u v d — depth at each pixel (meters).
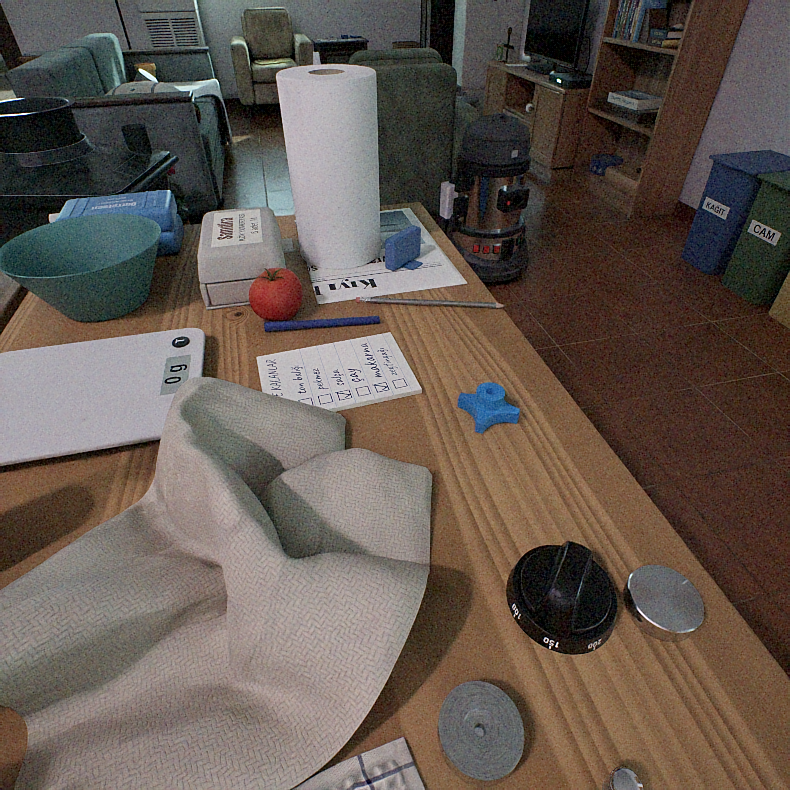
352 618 0.260
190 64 3.783
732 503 1.299
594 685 0.289
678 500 1.308
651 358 1.778
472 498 0.392
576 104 2.950
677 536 0.364
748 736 0.269
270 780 0.246
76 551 0.312
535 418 0.460
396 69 2.028
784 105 2.114
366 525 0.353
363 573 0.271
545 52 3.349
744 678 0.291
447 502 0.389
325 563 0.267
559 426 0.451
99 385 0.475
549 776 0.257
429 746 0.268
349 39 4.717
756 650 0.303
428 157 2.255
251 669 0.275
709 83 2.365
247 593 0.261
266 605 0.258
